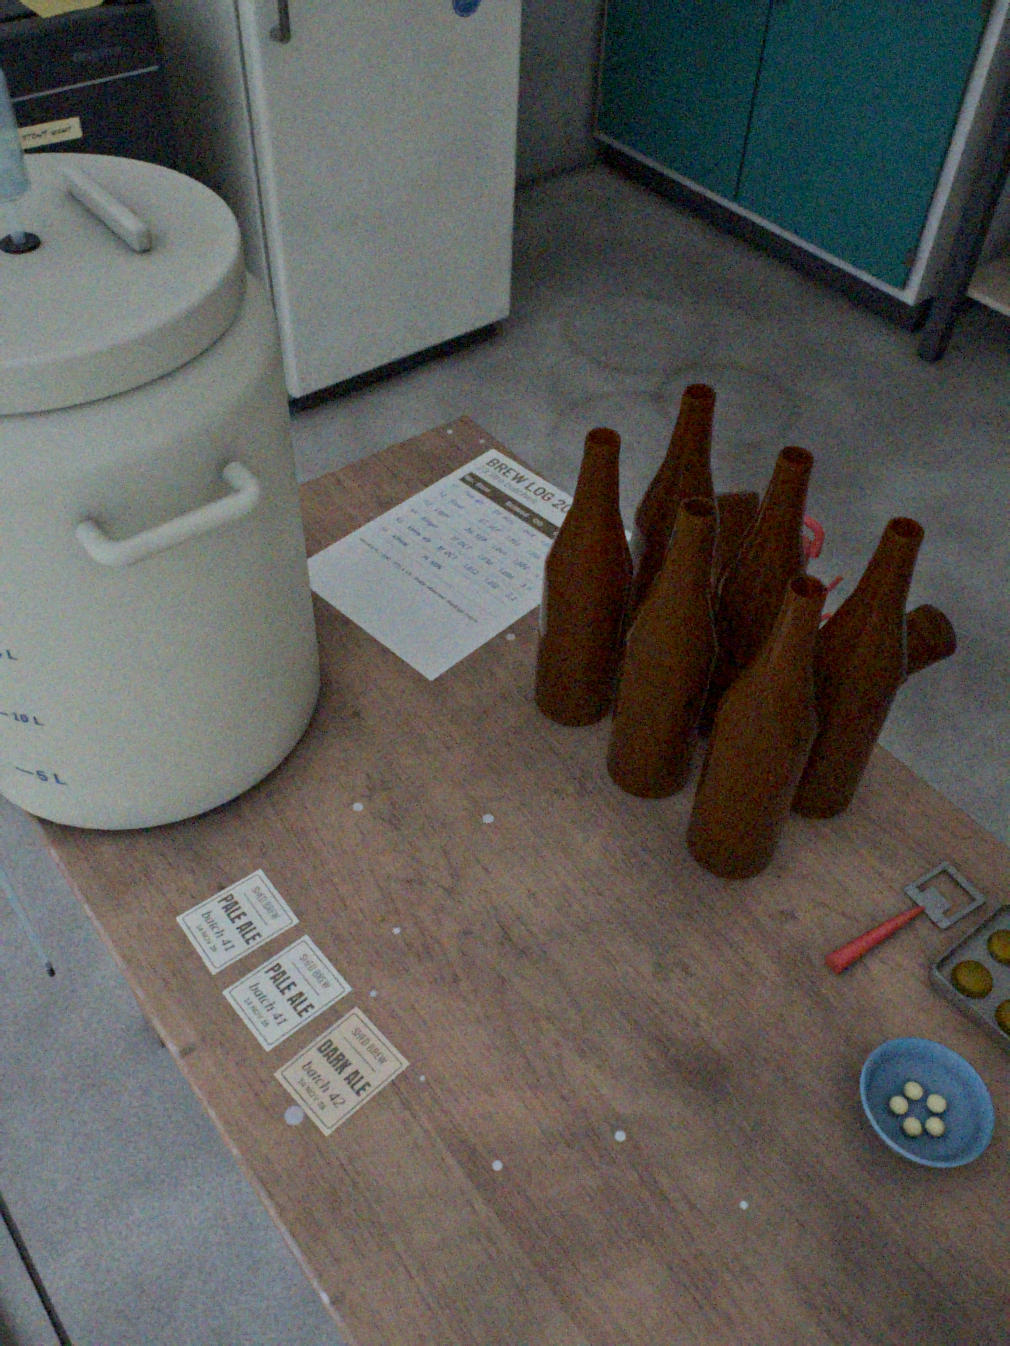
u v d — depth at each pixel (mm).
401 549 1205
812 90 2801
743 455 2595
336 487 1272
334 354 2569
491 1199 768
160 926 899
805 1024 859
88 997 1669
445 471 1296
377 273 2509
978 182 2567
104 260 729
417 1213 761
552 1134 798
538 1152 790
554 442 2608
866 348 2913
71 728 849
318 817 972
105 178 806
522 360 2831
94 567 744
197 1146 1530
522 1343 711
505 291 2780
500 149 2516
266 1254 1443
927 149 2630
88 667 804
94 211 762
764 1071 833
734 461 2579
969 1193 779
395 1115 804
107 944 889
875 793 1006
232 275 733
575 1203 768
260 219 2324
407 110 2313
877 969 891
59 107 1902
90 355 663
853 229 2881
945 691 2124
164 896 917
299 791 990
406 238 2501
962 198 2708
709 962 891
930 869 955
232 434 753
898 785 1013
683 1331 718
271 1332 1385
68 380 667
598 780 1007
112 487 708
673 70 3116
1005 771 2000
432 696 1068
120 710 841
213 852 946
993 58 2449
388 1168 779
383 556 1197
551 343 2887
